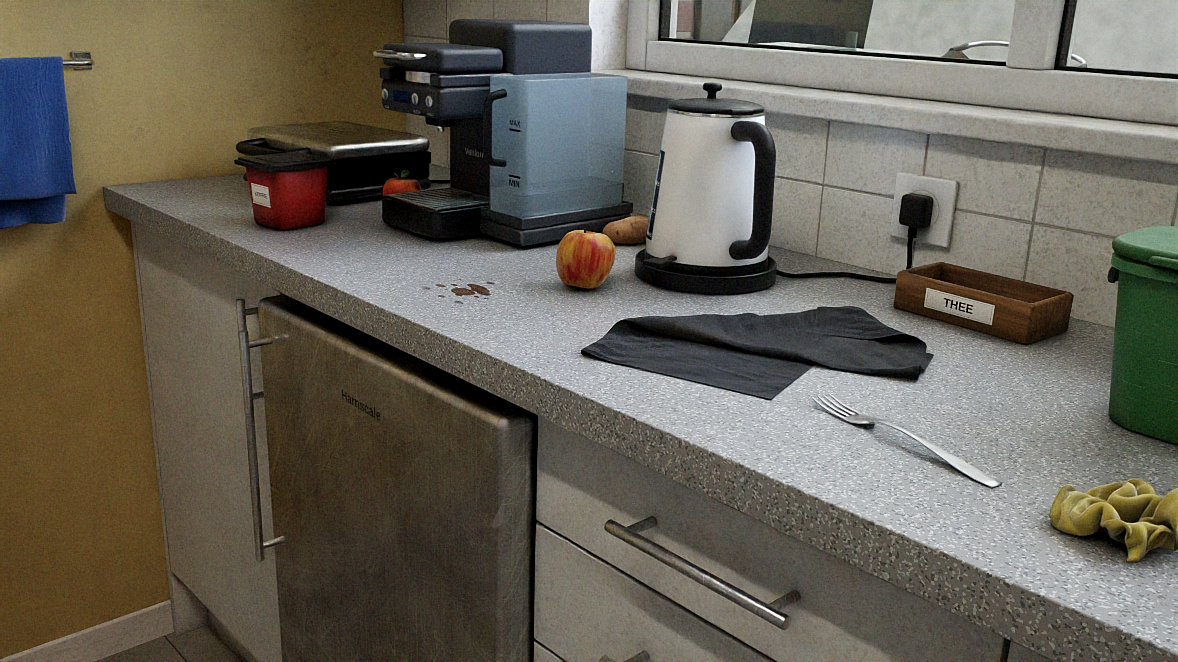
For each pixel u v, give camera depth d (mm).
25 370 1795
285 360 1378
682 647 955
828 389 965
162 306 1800
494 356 1023
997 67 1317
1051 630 637
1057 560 679
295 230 1519
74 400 1864
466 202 1507
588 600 1048
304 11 1973
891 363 1033
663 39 1760
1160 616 620
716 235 1251
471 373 1056
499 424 1041
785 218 1499
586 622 1057
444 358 1089
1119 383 890
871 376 1002
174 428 1871
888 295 1282
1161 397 861
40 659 1931
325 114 2054
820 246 1463
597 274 1237
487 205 1507
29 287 1767
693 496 907
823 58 1501
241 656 2016
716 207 1244
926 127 1283
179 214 1598
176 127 1866
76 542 1931
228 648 2057
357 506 1301
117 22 1756
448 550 1156
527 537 1096
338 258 1371
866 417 896
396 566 1254
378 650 1333
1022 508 748
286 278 1330
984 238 1280
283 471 1450
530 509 1089
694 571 862
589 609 1049
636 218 1494
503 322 1129
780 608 819
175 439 1878
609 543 1006
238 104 1931
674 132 1254
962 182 1288
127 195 1726
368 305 1187
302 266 1327
